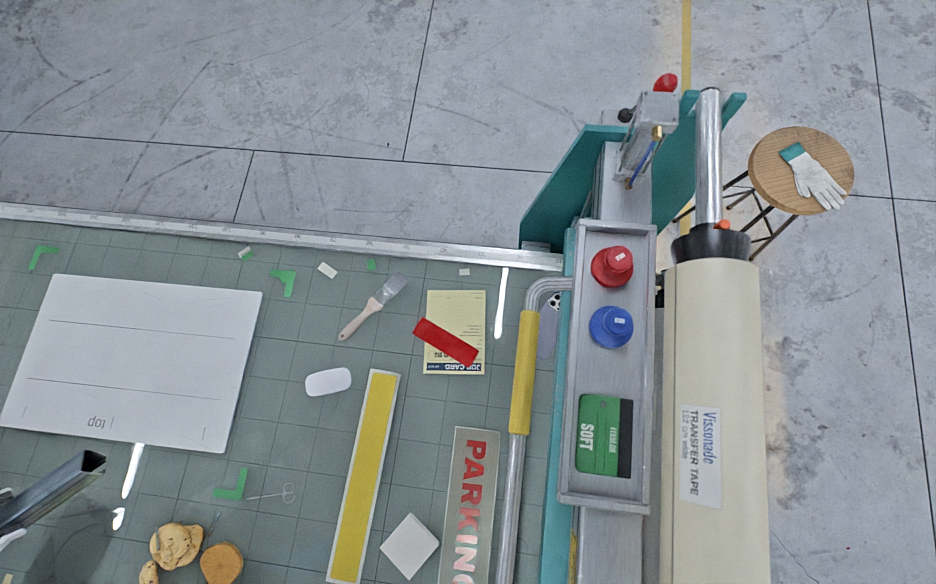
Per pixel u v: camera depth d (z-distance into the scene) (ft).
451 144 7.020
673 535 1.392
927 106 6.662
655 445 2.953
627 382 1.823
